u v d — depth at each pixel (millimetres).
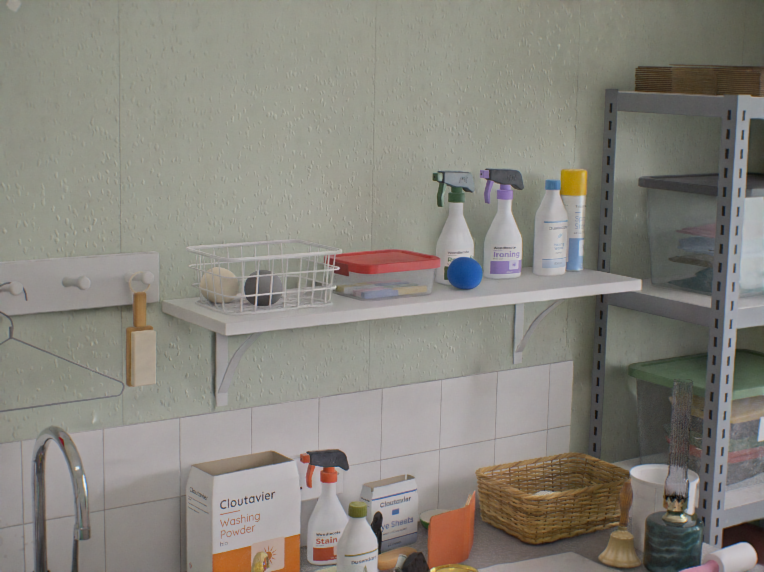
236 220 2458
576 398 3019
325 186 2556
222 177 2428
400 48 2608
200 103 2381
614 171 2903
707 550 2663
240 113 2430
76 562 2288
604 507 2742
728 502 2811
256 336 2368
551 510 2665
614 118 2888
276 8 2440
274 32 2445
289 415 2579
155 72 2323
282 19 2450
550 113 2851
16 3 2166
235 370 2503
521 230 2852
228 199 2442
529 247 2872
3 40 2164
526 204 2850
